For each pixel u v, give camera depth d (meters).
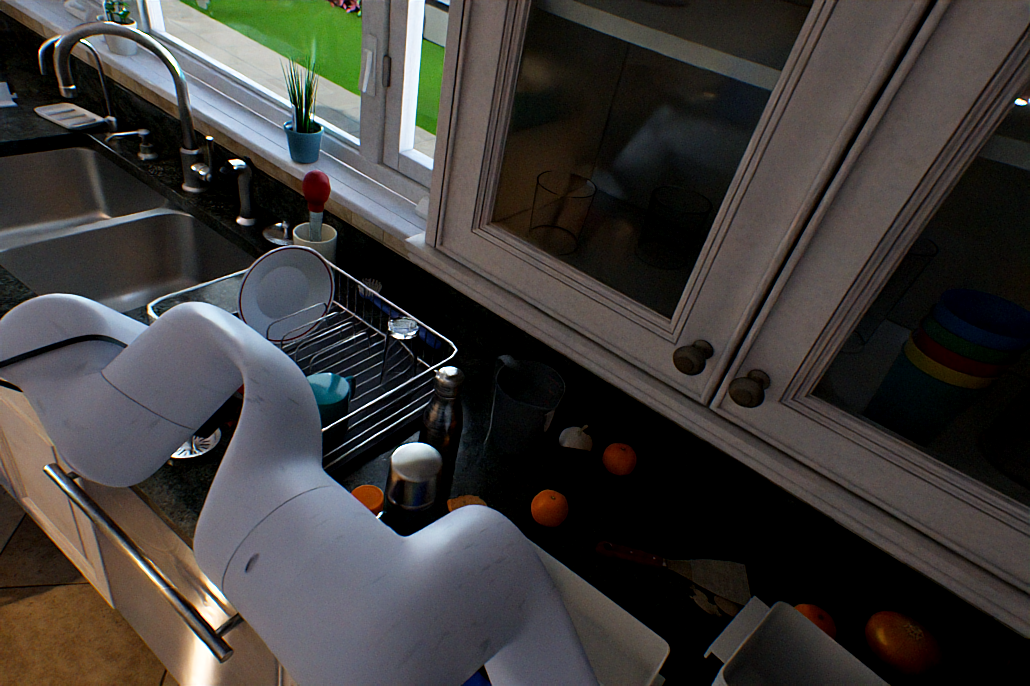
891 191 0.554
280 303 1.308
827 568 1.144
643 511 1.183
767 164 0.600
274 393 0.453
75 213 2.000
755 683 0.983
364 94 1.484
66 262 1.633
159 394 0.482
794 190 0.599
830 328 0.626
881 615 1.048
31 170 1.874
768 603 1.088
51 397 0.487
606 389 1.280
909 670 1.004
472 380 1.374
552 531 1.118
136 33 1.540
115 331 0.520
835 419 0.663
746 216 0.630
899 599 1.088
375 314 1.493
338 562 0.374
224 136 1.753
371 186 1.560
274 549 0.383
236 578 0.389
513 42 0.712
